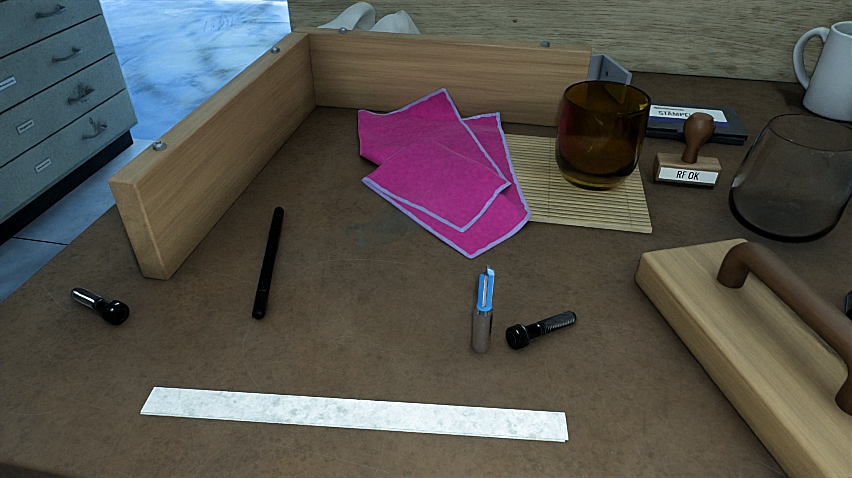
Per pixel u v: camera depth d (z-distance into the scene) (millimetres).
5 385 373
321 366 387
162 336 408
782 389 336
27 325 416
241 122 539
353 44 664
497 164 593
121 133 2381
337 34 662
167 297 440
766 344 364
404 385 374
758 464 330
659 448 338
